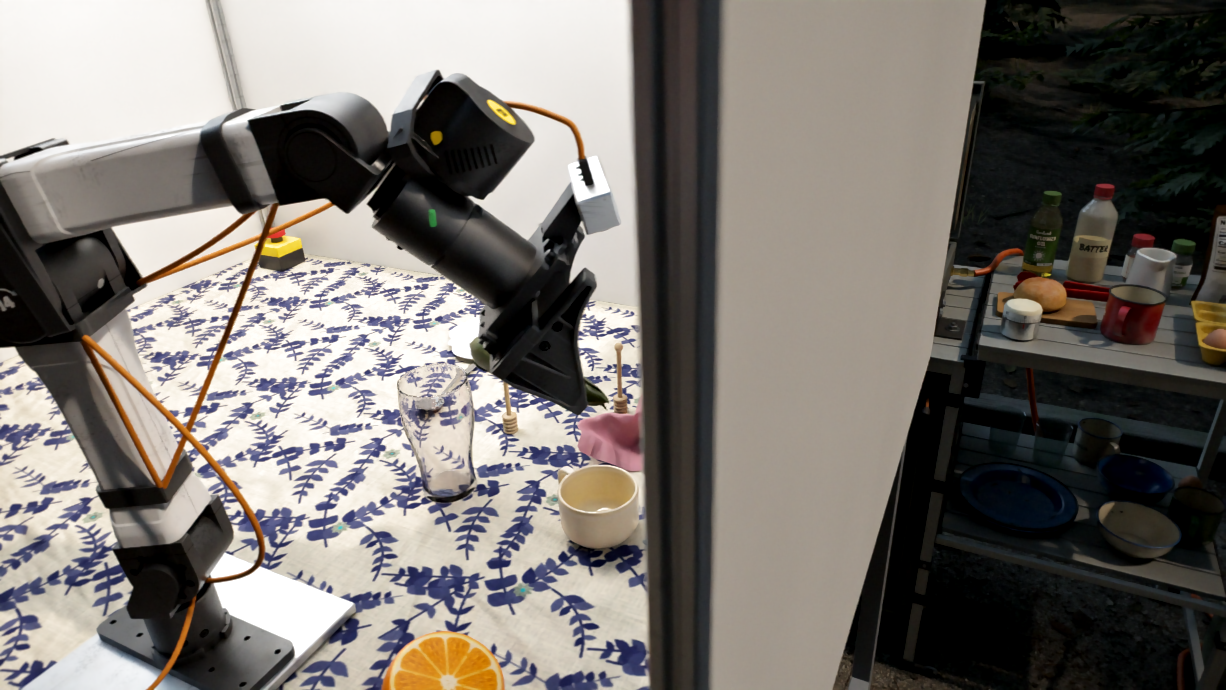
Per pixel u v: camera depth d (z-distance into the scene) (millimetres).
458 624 790
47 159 531
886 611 1796
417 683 636
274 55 1588
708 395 235
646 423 250
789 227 278
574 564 859
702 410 238
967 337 1542
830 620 600
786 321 298
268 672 720
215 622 744
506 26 1336
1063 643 1871
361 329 1421
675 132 206
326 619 787
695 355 231
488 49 1370
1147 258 1529
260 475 1032
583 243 1453
